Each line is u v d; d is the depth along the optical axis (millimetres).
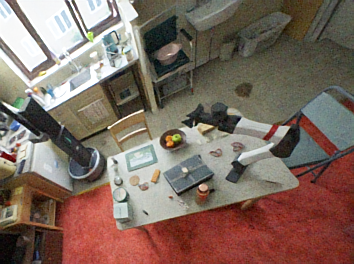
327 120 987
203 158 1162
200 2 1922
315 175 1324
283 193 1459
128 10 1612
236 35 2182
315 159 1104
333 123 961
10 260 1667
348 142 907
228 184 1023
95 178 2365
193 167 1080
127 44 2079
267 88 1940
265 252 1345
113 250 1892
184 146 1267
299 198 1399
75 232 2222
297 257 1258
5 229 1880
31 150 1972
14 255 1763
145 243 1776
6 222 1709
